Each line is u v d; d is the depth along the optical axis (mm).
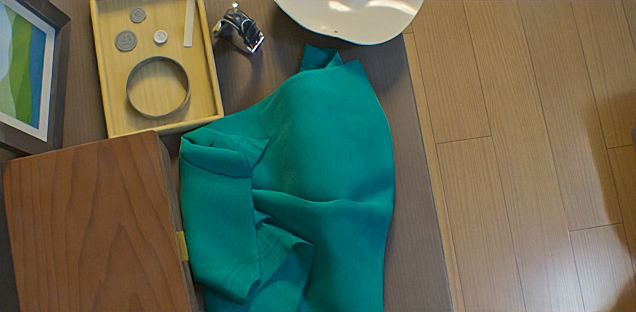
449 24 1706
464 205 1617
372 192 765
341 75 783
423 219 779
